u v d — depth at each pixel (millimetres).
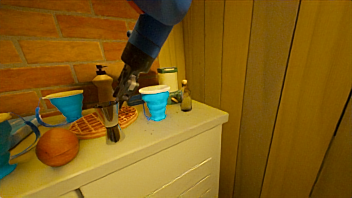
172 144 248
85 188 190
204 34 493
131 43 238
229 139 486
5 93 367
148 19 221
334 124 232
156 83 612
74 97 341
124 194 230
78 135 250
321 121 246
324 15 216
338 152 234
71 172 171
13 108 381
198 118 309
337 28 207
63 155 171
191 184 335
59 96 314
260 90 341
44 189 153
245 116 400
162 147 237
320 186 267
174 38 604
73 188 171
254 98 361
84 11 414
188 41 598
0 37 339
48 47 389
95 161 188
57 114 439
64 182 163
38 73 391
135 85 245
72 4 395
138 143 225
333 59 217
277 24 278
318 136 255
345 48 204
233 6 361
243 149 435
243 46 358
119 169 201
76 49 425
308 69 248
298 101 272
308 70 248
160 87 313
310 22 232
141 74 563
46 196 156
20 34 355
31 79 386
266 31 300
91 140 248
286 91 288
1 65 351
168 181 284
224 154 531
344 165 230
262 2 295
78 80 447
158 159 253
